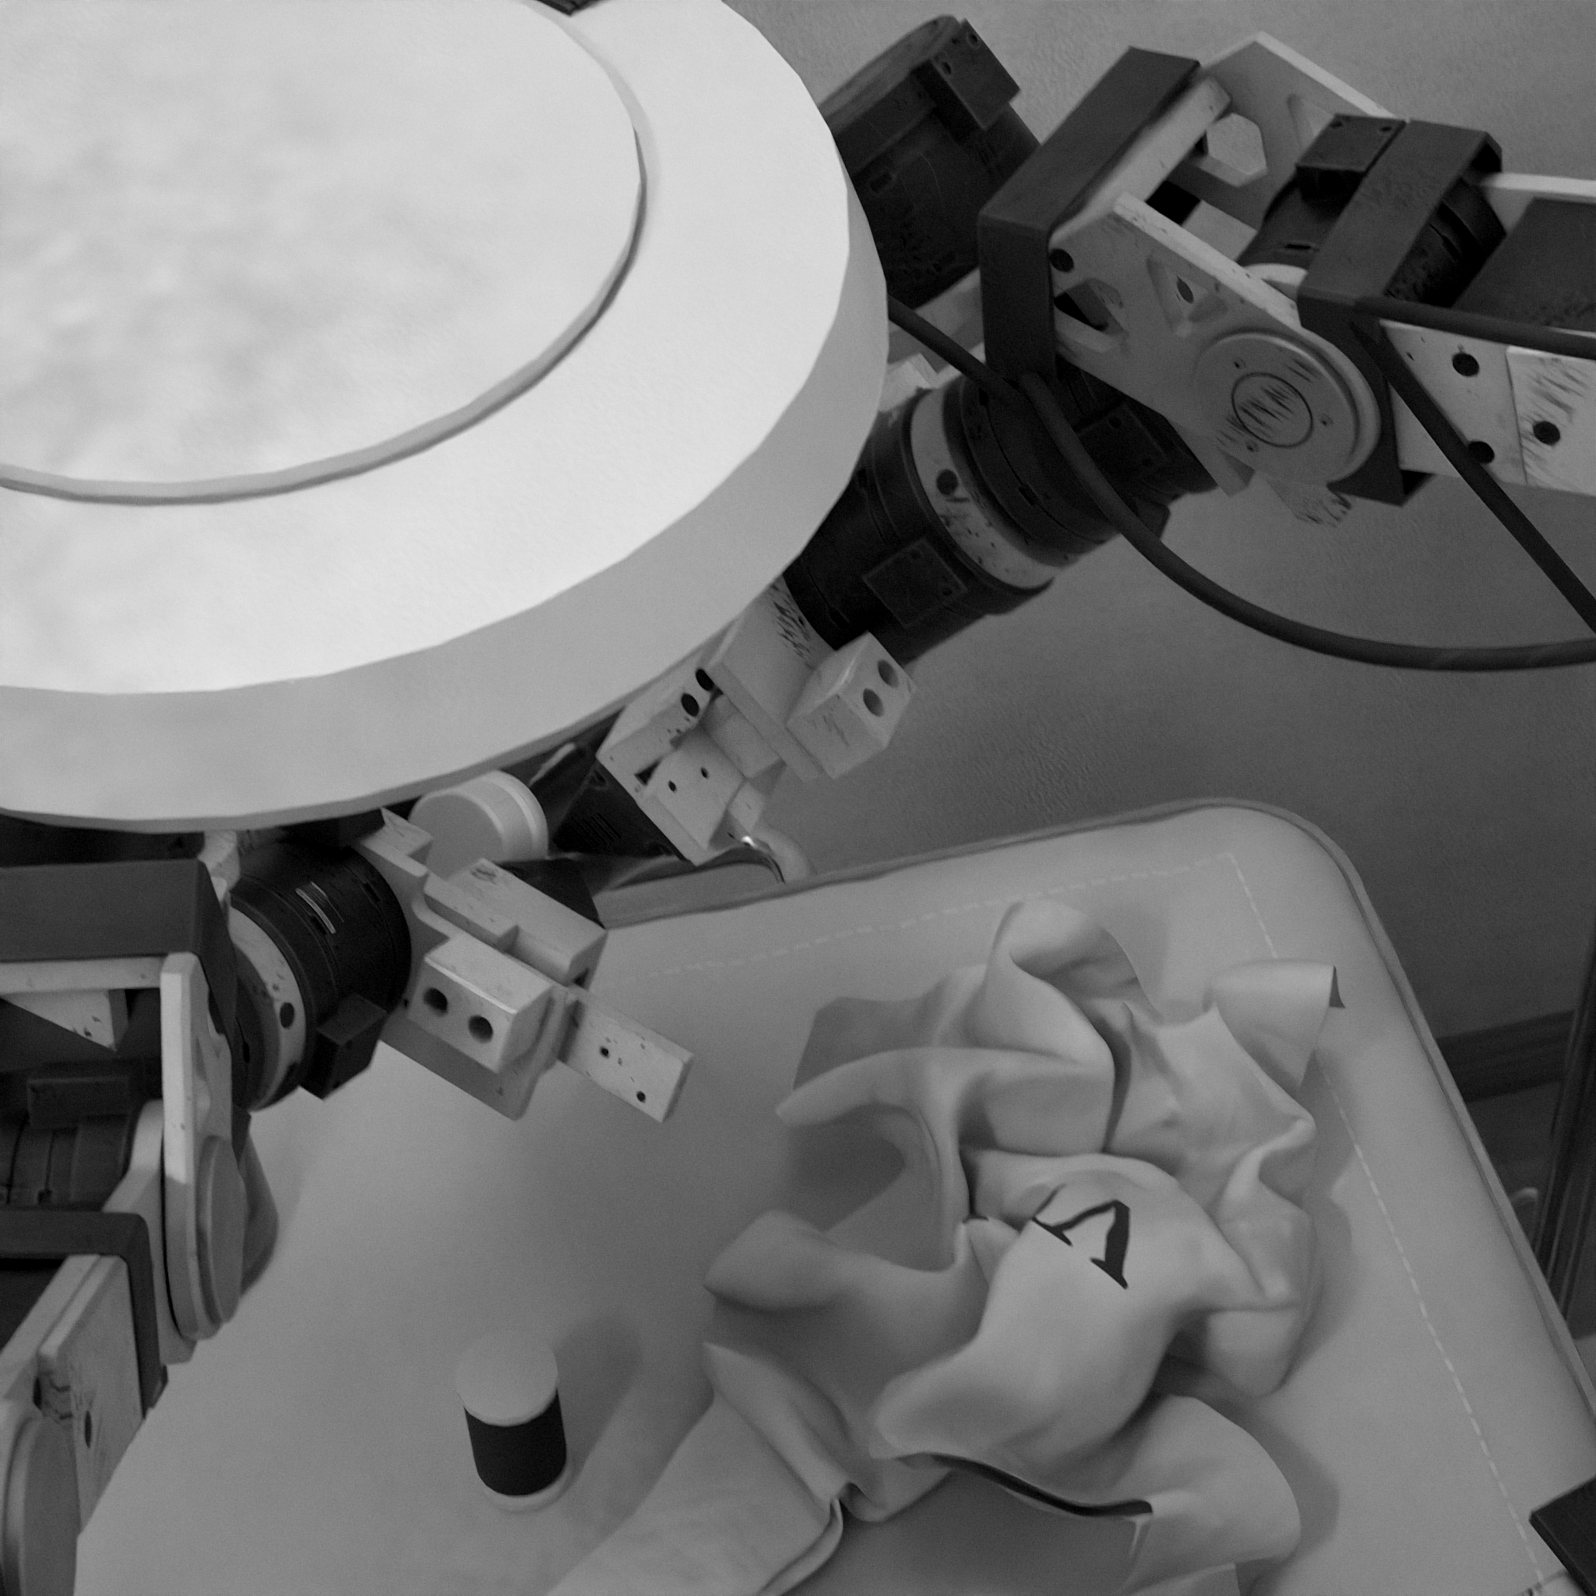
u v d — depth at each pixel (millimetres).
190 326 527
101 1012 806
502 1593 1091
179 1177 750
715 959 1262
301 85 566
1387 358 778
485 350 525
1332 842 1320
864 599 914
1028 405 832
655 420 526
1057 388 836
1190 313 811
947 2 1409
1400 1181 1188
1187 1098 1149
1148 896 1274
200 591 503
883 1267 1083
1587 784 1883
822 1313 1110
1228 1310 1082
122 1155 748
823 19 1401
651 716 888
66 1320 647
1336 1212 1176
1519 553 1735
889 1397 1048
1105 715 1748
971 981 1212
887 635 921
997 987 1171
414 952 921
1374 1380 1134
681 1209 1185
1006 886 1279
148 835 813
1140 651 1720
